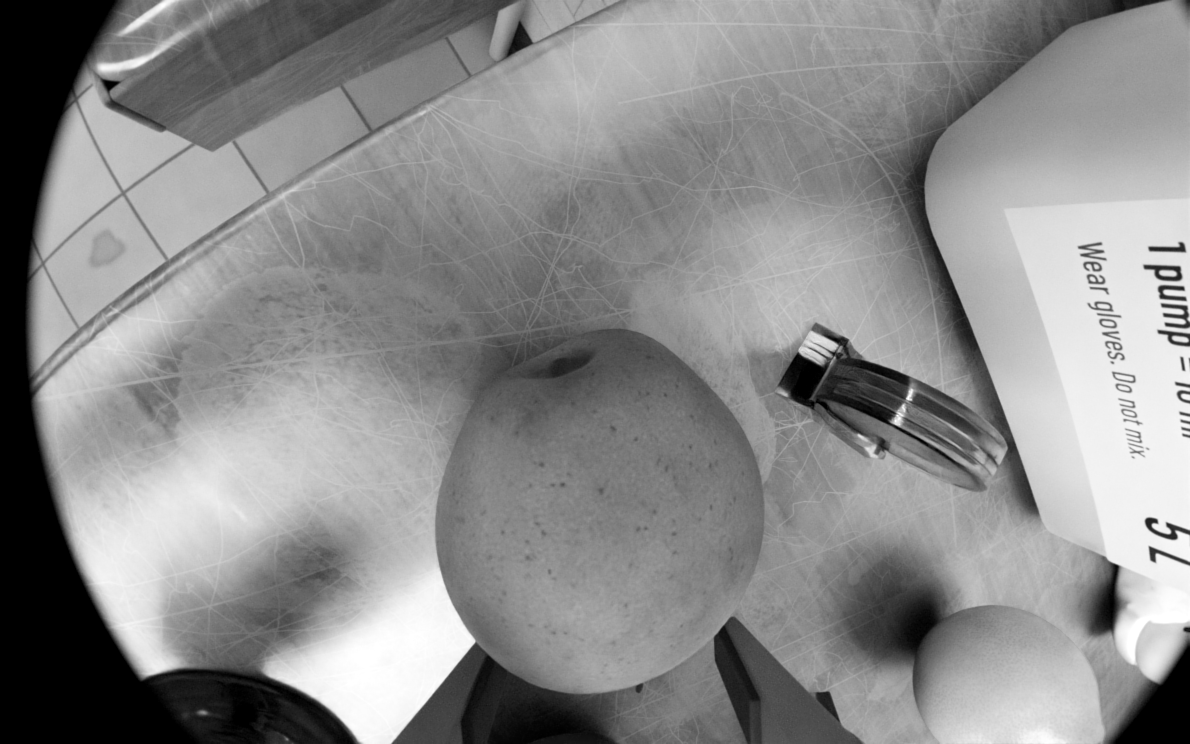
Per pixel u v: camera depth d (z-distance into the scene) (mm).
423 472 123
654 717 154
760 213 148
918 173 168
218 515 108
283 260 108
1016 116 137
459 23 325
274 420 111
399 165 115
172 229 798
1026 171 128
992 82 177
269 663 114
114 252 766
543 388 85
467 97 118
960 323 182
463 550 82
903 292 170
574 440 79
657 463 82
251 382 108
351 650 121
